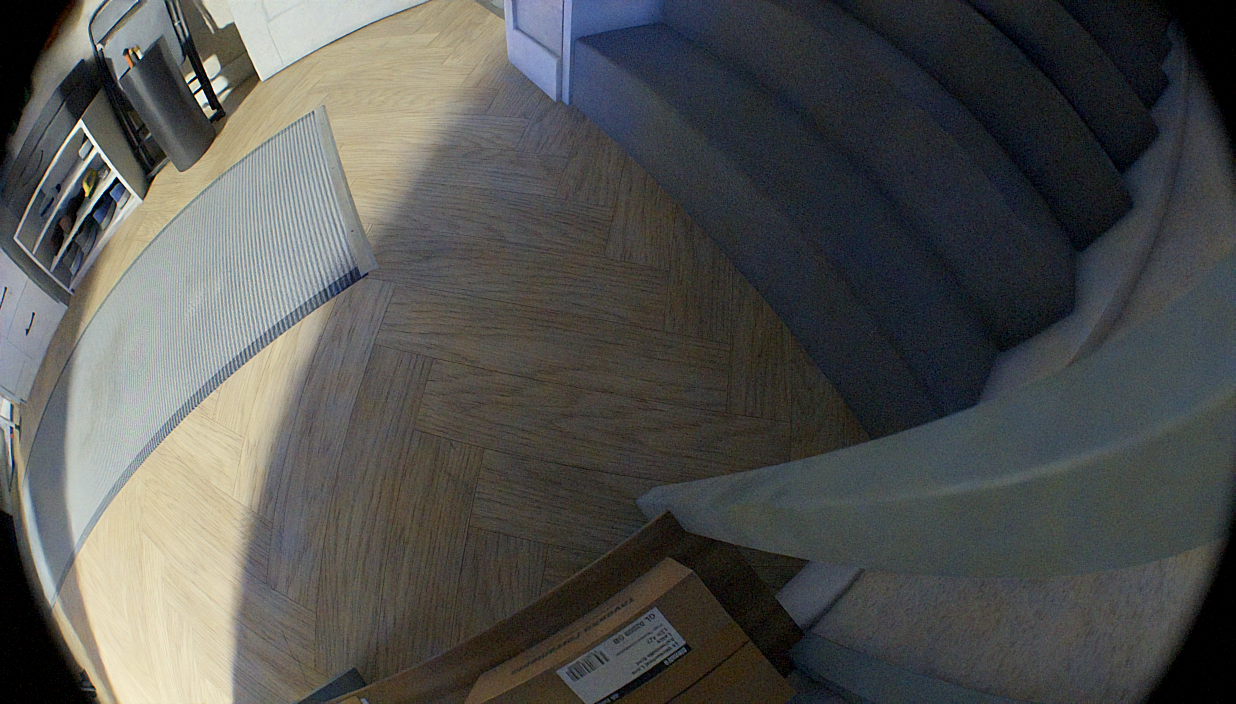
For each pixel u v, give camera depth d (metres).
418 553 0.475
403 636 0.419
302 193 0.682
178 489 0.409
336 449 0.512
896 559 0.093
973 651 0.163
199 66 0.611
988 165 0.409
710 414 0.602
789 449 0.592
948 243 0.507
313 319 0.586
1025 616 0.142
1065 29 0.241
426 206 0.698
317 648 0.376
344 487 0.493
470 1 1.096
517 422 0.567
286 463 0.487
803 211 0.541
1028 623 0.133
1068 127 0.302
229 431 0.483
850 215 0.555
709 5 0.616
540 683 0.216
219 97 0.849
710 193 0.649
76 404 0.345
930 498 0.072
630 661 0.229
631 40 0.691
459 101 0.830
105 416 0.386
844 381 0.601
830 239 0.527
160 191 0.664
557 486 0.539
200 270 0.582
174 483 0.411
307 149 0.736
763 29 0.566
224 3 0.559
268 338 0.555
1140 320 0.181
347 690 0.322
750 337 0.660
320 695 0.268
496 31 0.990
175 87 0.483
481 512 0.511
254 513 0.441
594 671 0.224
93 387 0.393
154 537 0.346
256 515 0.441
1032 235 0.364
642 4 0.684
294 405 0.525
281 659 0.346
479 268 0.657
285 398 0.527
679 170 0.681
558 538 0.510
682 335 0.648
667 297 0.672
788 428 0.605
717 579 0.332
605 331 0.636
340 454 0.511
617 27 0.713
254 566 0.404
